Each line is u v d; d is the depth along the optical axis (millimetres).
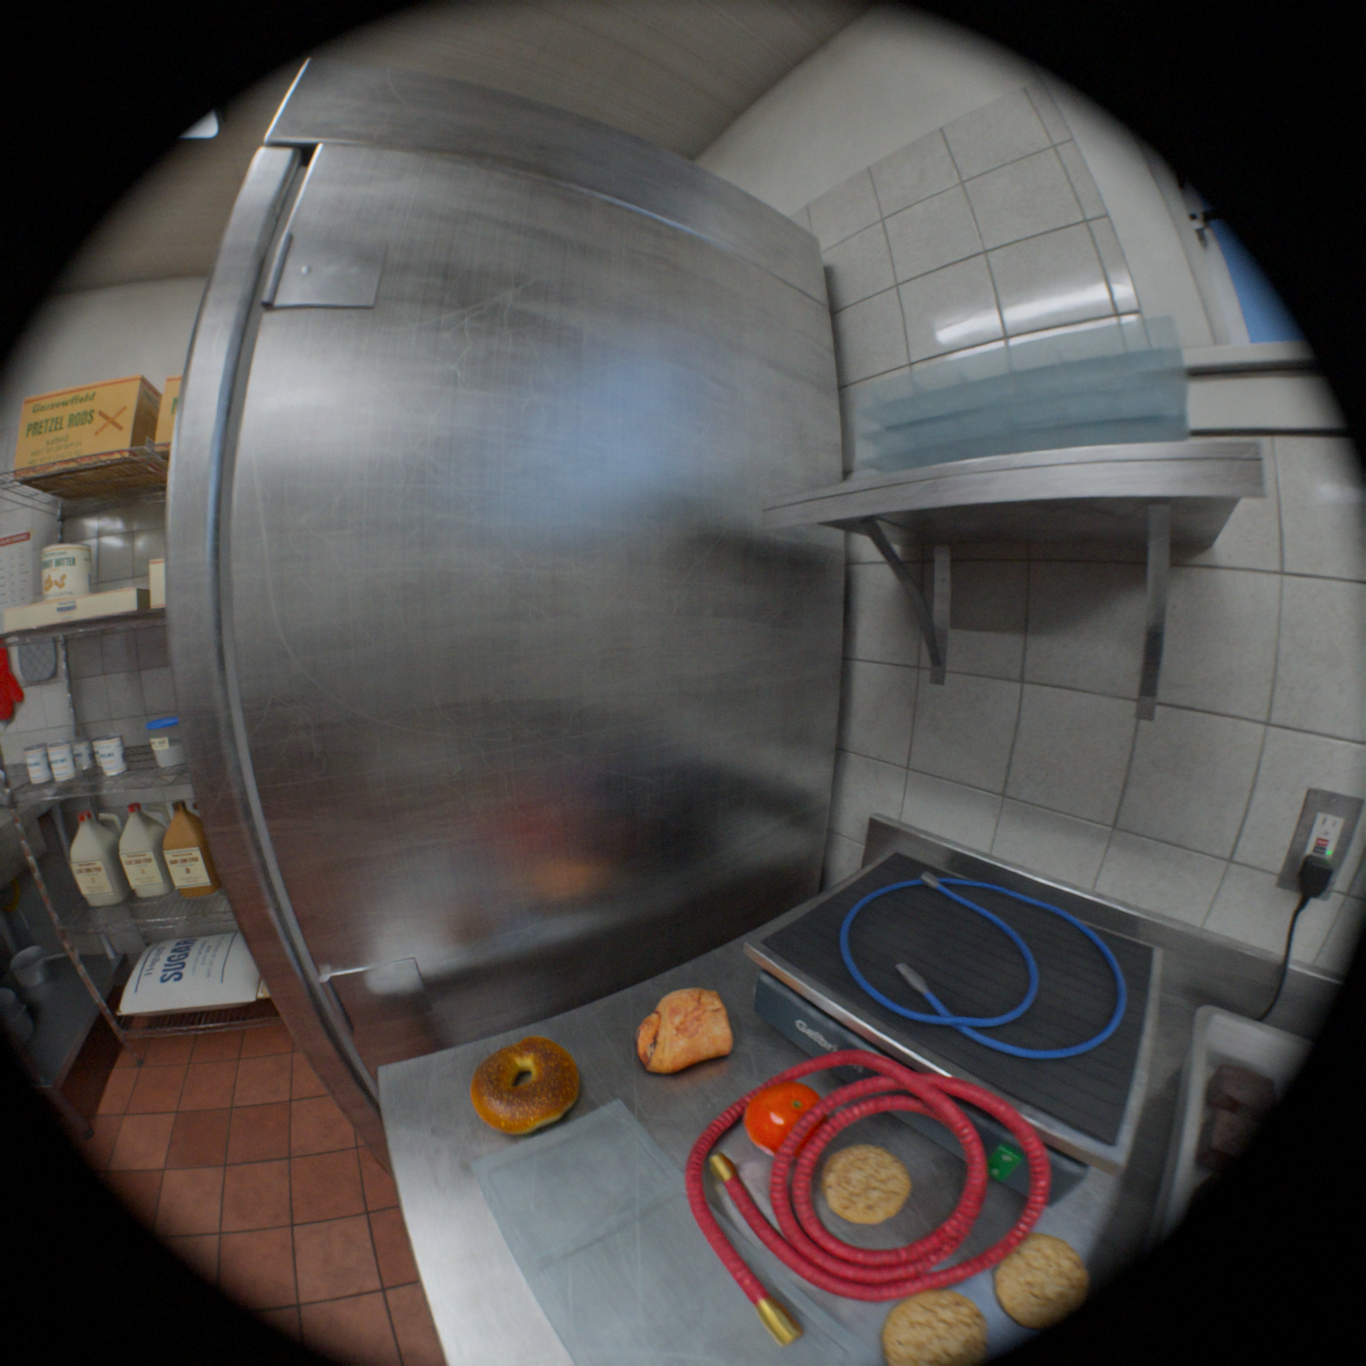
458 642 375
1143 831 343
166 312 687
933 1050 239
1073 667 416
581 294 365
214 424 224
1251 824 230
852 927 394
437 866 390
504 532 380
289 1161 594
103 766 663
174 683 245
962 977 303
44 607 503
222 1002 853
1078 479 198
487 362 337
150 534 884
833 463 597
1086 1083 166
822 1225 186
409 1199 191
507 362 346
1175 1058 203
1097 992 238
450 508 350
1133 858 351
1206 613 271
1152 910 322
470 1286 135
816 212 551
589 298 370
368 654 334
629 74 469
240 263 187
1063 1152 146
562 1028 397
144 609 671
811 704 640
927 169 359
